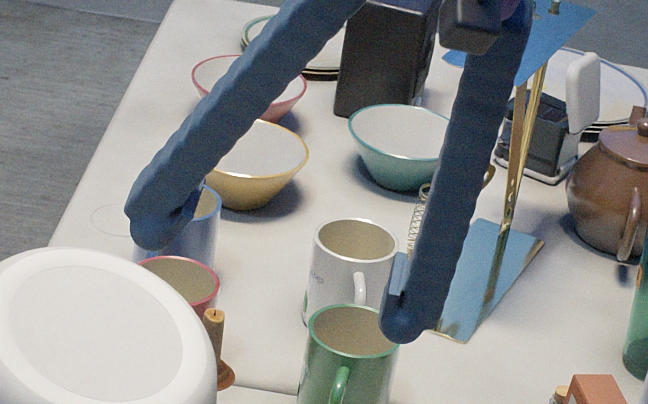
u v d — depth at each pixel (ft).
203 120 2.811
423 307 3.088
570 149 5.646
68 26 12.287
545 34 4.527
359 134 5.448
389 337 3.122
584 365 4.572
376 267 4.370
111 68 11.671
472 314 4.729
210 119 2.797
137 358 2.386
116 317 2.436
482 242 5.145
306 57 2.640
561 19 4.662
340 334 4.173
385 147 5.556
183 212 3.003
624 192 5.040
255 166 5.290
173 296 2.522
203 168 2.898
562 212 5.439
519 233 5.237
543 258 5.123
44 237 9.335
